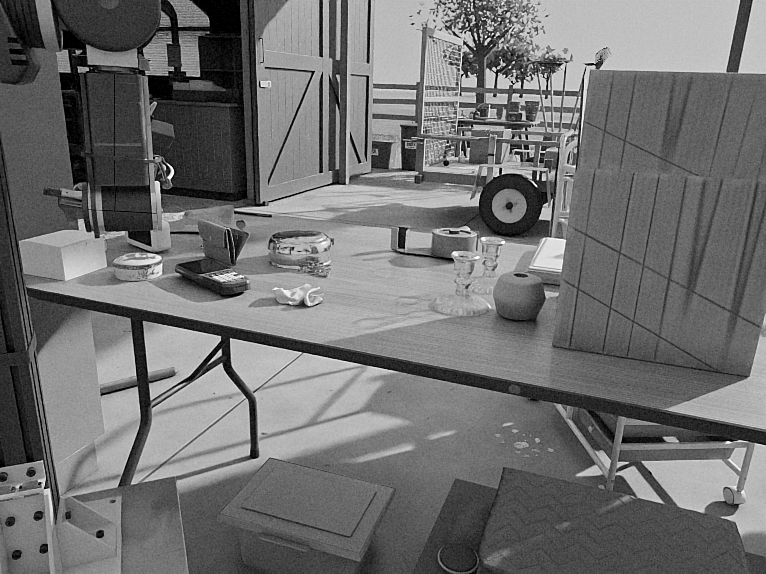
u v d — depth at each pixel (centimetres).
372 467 182.3
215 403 215.6
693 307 80.3
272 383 231.5
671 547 118.5
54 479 79.5
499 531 121.4
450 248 129.6
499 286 97.7
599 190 80.0
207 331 93.1
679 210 77.5
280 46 564.6
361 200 616.6
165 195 606.1
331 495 143.8
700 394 75.6
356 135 750.0
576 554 115.8
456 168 529.9
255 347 262.7
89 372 168.3
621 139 76.6
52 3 59.9
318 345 86.4
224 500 165.6
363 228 159.0
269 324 93.0
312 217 528.2
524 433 203.5
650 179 77.6
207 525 156.0
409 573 142.8
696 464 189.6
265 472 152.1
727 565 114.6
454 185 737.7
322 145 668.0
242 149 586.6
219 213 155.4
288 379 235.1
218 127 566.1
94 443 173.9
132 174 67.1
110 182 66.6
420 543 152.4
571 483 137.1
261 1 521.0
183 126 579.7
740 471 167.5
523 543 118.3
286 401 218.7
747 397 75.3
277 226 157.8
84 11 59.8
